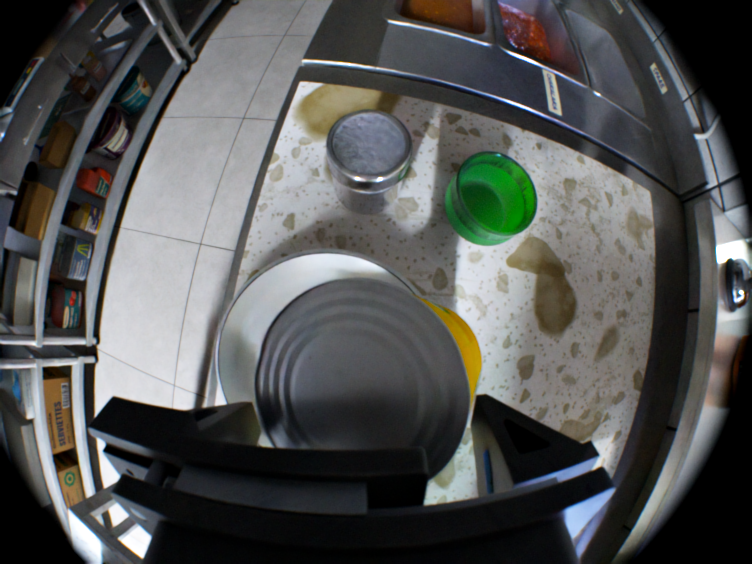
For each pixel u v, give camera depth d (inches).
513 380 12.17
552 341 12.37
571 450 2.92
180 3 49.81
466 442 11.84
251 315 12.07
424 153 13.44
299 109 13.75
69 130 30.52
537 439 3.34
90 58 28.88
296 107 13.77
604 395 11.96
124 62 35.15
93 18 20.90
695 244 12.38
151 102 48.96
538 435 3.34
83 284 44.17
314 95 13.86
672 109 12.49
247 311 11.89
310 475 2.16
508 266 12.79
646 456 11.29
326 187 13.22
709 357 8.05
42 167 32.83
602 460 11.43
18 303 25.78
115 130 41.67
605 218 13.13
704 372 8.17
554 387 12.09
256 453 2.35
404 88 14.00
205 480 2.09
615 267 12.80
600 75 19.43
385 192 10.79
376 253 12.86
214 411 3.82
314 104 13.79
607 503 10.98
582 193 13.28
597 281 12.71
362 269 11.89
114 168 47.10
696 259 12.23
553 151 13.56
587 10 16.19
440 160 13.40
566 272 12.76
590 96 14.33
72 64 22.70
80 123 33.61
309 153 13.43
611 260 12.84
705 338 8.77
